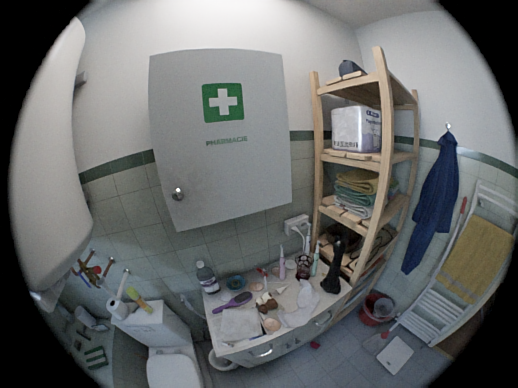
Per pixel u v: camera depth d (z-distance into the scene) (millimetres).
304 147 679
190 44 351
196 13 290
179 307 638
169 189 348
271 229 734
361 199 578
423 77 375
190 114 319
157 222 493
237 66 323
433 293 397
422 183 601
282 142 448
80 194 226
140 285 506
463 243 274
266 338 395
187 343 545
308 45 529
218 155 381
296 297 572
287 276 700
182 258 576
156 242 508
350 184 615
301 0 398
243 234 674
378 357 433
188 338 568
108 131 325
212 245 623
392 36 385
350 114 510
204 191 391
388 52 491
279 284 656
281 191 497
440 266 385
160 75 250
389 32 382
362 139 505
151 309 471
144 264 500
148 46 279
